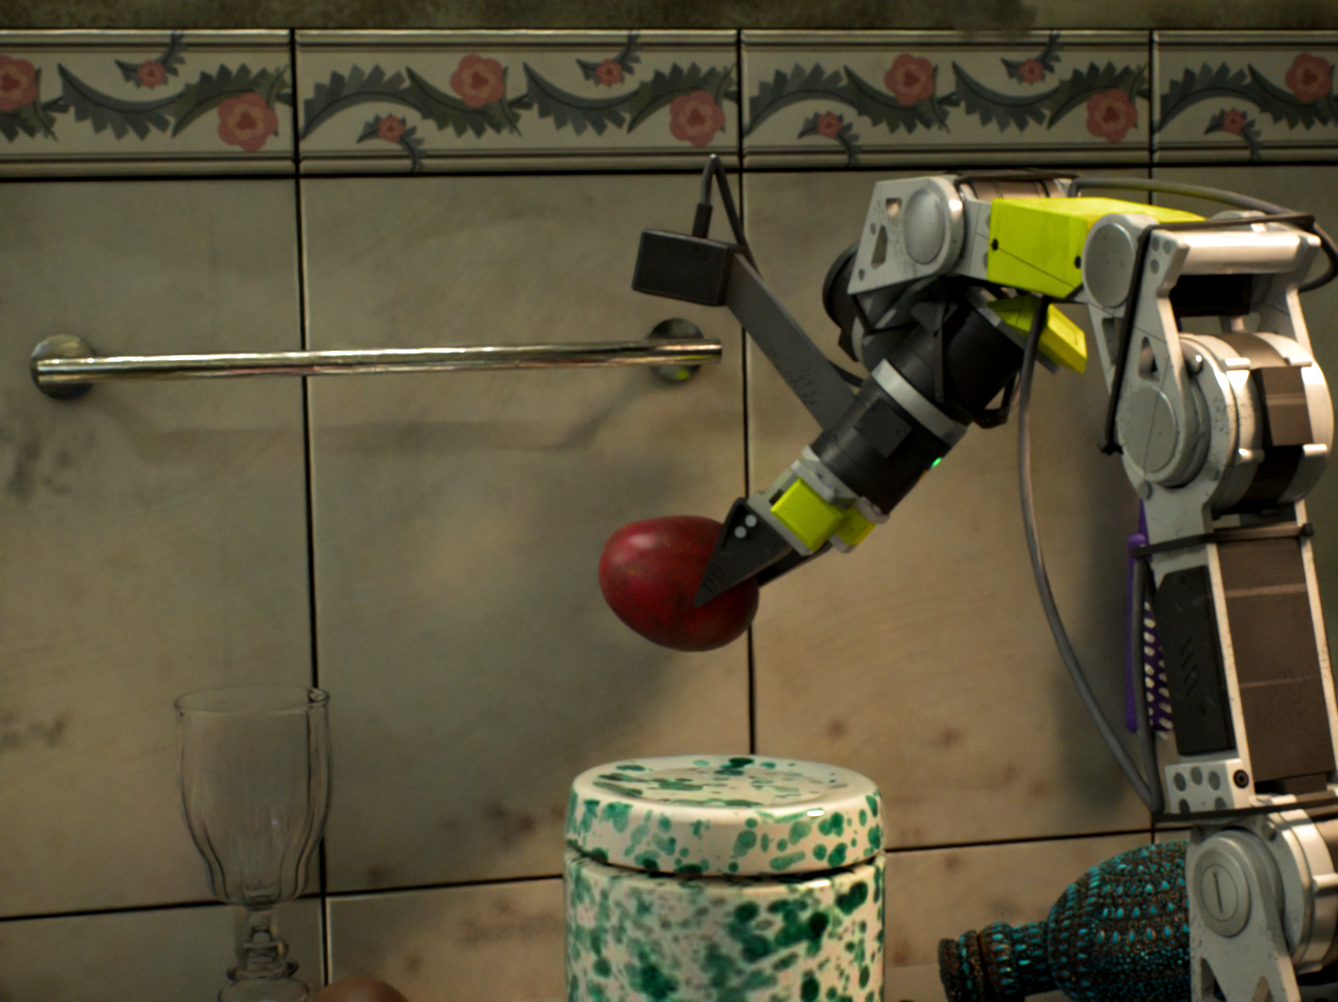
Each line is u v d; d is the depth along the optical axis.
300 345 1.354
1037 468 1.456
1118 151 1.448
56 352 1.318
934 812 1.460
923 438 1.243
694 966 1.000
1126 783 1.487
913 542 1.443
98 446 1.333
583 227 1.383
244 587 1.357
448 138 1.358
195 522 1.348
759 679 1.429
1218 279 1.101
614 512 1.401
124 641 1.345
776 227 1.408
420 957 1.397
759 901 0.997
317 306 1.353
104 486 1.336
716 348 1.337
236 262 1.342
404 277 1.363
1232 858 1.024
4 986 1.347
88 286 1.325
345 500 1.366
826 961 1.012
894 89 1.414
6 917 1.346
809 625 1.433
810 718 1.438
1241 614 1.048
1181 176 1.461
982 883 1.471
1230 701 1.038
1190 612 1.052
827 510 1.195
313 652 1.372
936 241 1.192
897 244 1.226
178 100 1.324
